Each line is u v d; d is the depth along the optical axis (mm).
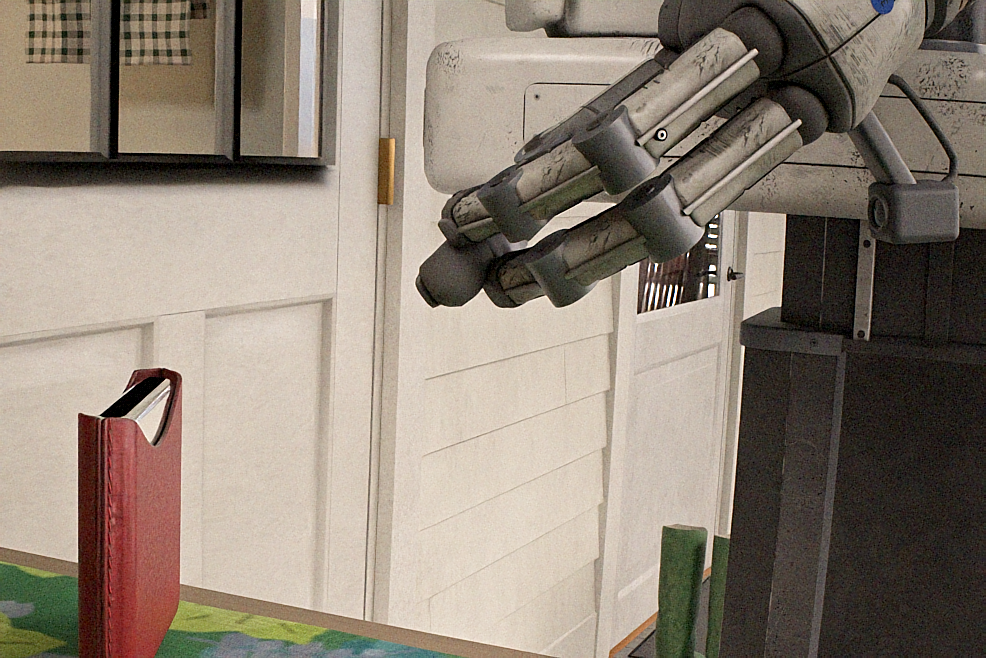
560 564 2804
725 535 2804
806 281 980
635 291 3057
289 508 1935
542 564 2724
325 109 1922
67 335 1520
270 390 1861
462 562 2394
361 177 1990
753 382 1013
